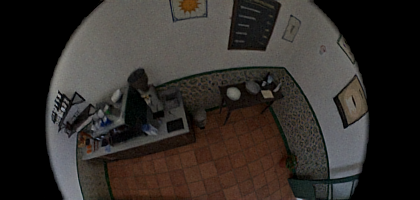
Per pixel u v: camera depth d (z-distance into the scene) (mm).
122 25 290
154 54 708
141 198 1451
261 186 1569
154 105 1033
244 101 1332
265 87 1441
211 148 1875
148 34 500
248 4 365
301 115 1254
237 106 1302
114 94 704
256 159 1777
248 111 2150
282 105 1693
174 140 1300
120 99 722
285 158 1524
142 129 873
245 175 1675
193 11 429
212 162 1781
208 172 1715
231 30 655
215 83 1384
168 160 1788
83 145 864
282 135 1886
